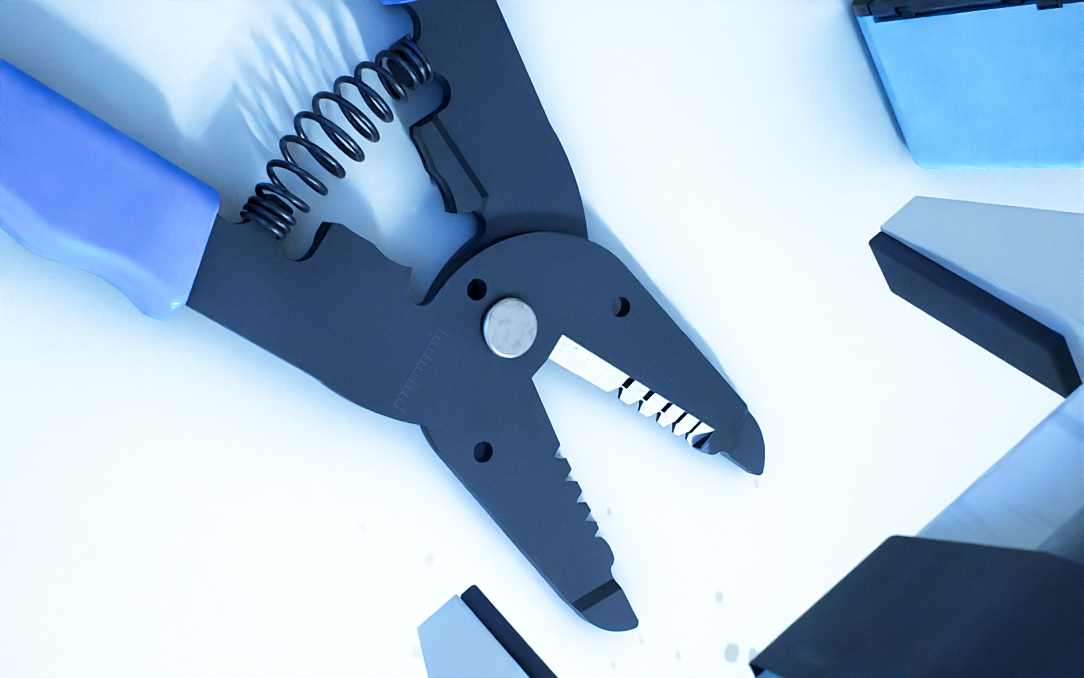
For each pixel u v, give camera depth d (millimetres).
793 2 281
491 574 264
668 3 270
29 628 233
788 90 282
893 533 299
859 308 292
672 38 271
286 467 247
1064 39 246
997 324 165
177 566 241
